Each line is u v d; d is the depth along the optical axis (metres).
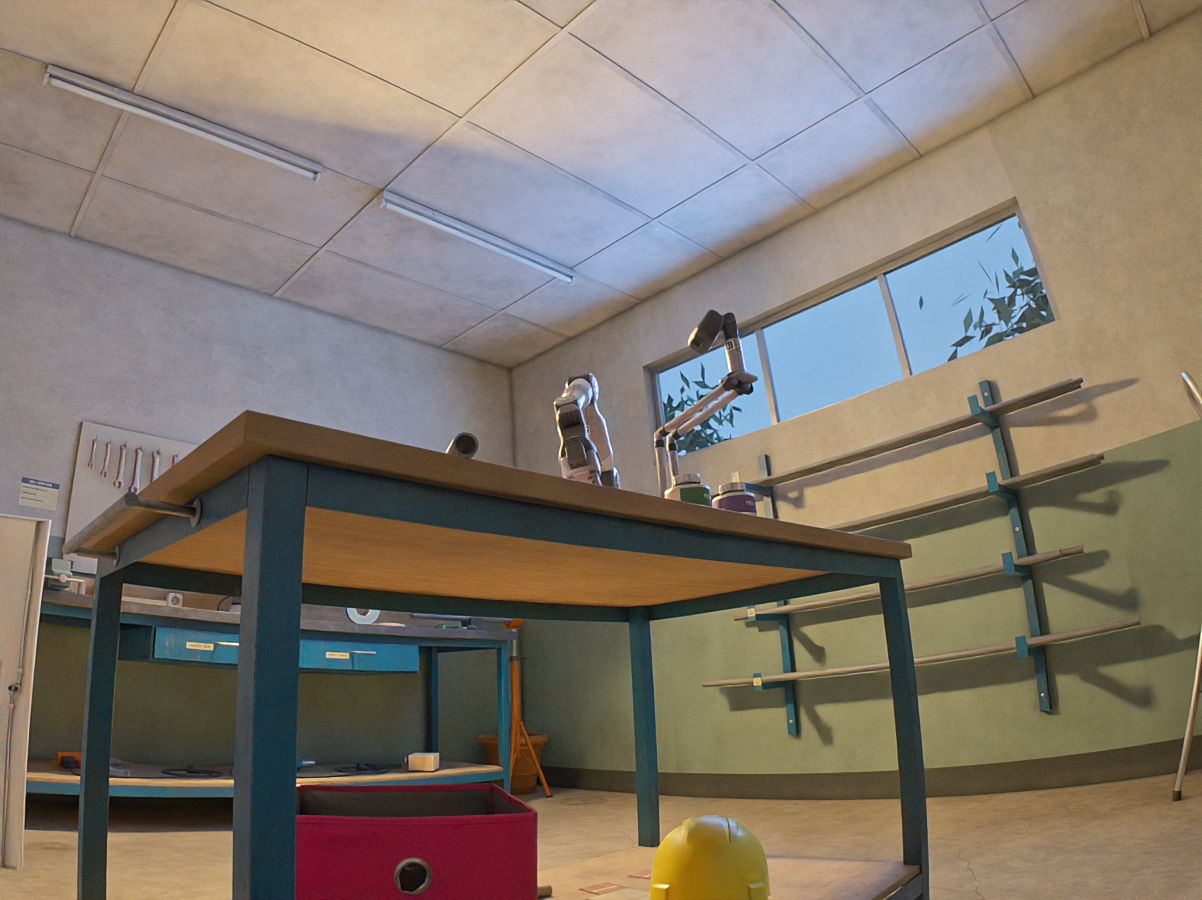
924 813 1.155
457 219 3.667
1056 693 2.141
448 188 3.438
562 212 3.610
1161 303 2.111
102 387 3.565
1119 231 2.283
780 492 3.385
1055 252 2.504
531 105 2.930
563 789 3.900
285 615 0.603
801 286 3.535
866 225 3.287
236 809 0.547
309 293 4.322
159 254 3.899
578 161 3.252
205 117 2.953
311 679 3.704
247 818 0.528
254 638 0.584
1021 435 2.505
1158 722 1.798
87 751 1.022
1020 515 2.432
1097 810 1.602
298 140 3.111
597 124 3.027
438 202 3.538
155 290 3.908
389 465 0.693
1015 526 2.424
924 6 2.306
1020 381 2.550
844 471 3.135
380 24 2.540
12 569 1.747
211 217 3.608
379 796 0.951
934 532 2.722
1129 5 2.093
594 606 1.806
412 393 4.730
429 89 2.849
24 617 1.704
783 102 2.847
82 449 3.387
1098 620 2.089
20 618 1.709
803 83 2.738
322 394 4.334
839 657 2.923
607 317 4.613
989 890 1.256
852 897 1.010
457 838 0.706
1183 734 1.711
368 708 3.830
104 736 1.046
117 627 1.120
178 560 1.183
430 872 0.689
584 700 4.038
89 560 3.236
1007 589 2.411
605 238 3.814
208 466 0.682
